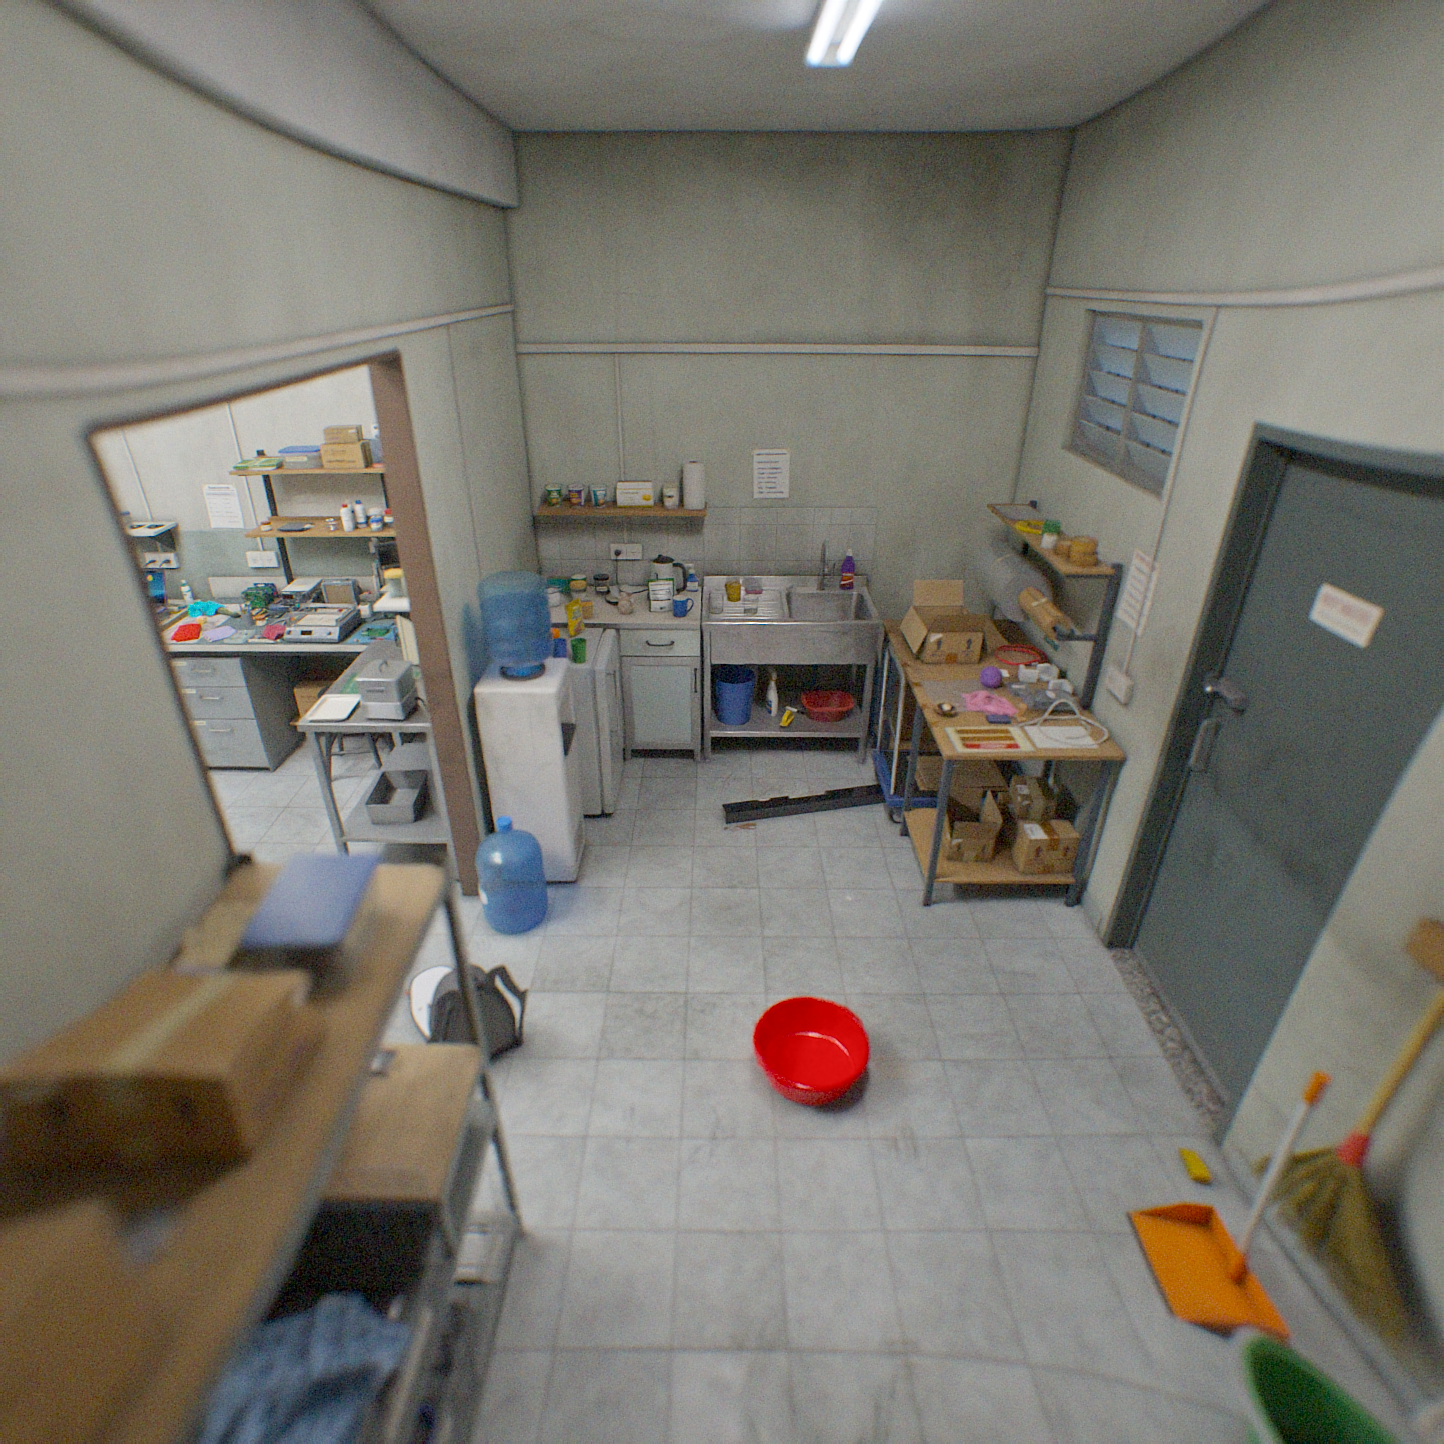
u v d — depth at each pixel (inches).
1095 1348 82.56
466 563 129.80
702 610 169.36
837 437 168.08
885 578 182.20
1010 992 122.83
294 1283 65.32
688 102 119.37
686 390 164.05
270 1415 58.52
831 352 159.70
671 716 174.55
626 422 167.04
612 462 170.81
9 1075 42.32
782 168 145.76
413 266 105.26
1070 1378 80.59
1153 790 116.65
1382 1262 79.23
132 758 54.77
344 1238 68.18
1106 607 128.34
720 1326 82.99
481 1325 79.75
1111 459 135.48
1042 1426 77.90
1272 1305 84.57
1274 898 96.05
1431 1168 75.98
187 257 60.78
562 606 171.47
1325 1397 76.49
